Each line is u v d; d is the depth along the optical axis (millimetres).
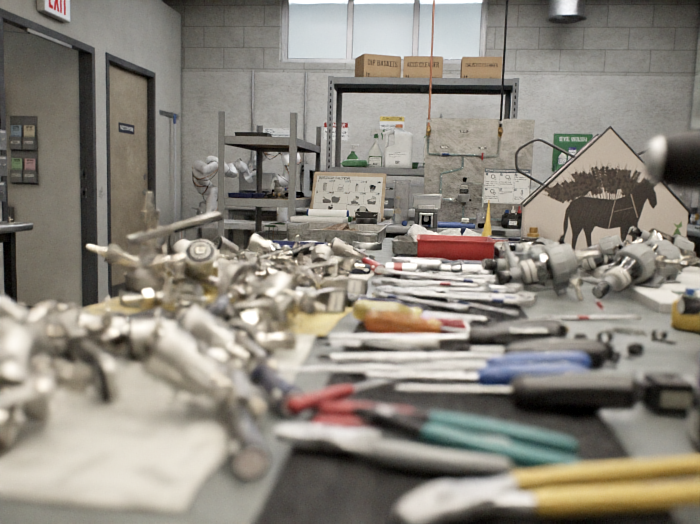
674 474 440
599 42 6397
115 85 5604
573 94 6472
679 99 6366
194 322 631
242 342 678
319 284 1165
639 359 806
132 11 5736
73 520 389
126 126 5829
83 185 5213
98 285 5343
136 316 861
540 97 6510
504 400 618
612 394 570
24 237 5363
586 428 547
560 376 587
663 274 1373
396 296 1121
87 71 5096
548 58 6466
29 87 5225
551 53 6458
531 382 587
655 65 6361
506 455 448
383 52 6755
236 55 6810
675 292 1221
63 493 414
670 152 483
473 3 6605
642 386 616
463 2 6615
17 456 469
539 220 1815
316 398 563
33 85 5219
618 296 1293
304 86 6762
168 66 6558
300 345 812
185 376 525
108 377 572
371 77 4335
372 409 490
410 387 613
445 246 1720
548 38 6446
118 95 5665
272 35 6747
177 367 531
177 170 6902
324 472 453
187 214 7045
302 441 477
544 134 6542
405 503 378
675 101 6372
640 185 1751
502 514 402
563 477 419
